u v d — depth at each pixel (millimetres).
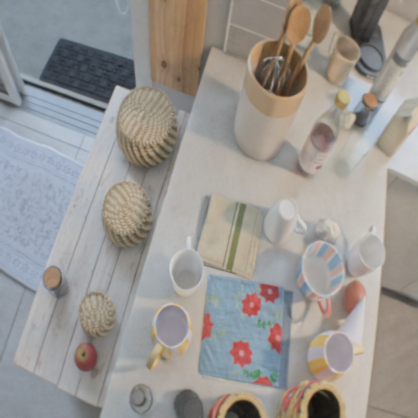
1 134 1988
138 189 1049
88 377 946
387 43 1300
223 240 962
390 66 1010
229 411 820
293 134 1106
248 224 983
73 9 2368
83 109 2103
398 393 1729
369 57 1226
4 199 1866
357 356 899
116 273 1050
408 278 1639
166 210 983
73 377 941
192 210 990
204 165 1039
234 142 1074
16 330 1659
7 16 2306
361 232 1019
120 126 1089
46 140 2014
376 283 971
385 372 1762
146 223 1040
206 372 852
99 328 934
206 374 851
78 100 2146
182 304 905
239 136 1038
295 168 1066
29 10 2338
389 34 1320
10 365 1601
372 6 1132
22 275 1740
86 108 2107
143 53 1296
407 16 1350
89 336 957
